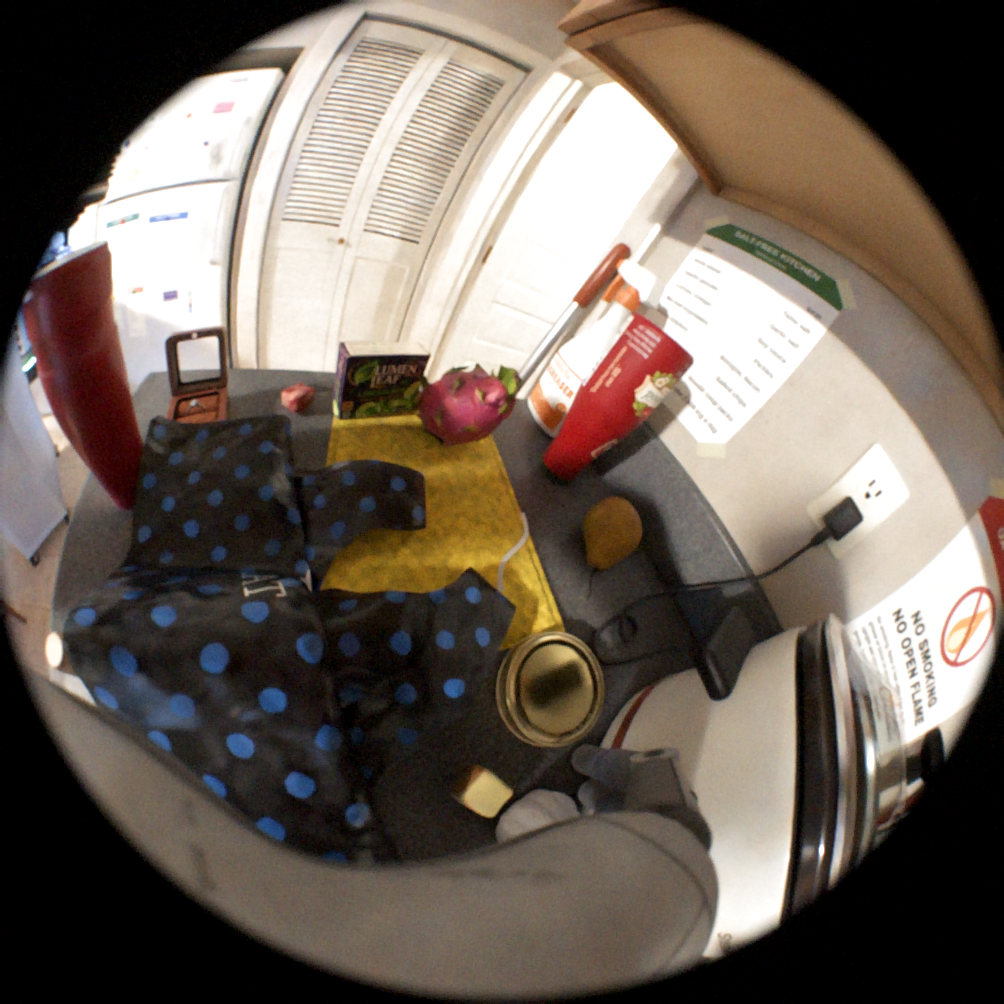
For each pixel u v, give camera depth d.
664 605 0.298
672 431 0.340
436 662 0.134
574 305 0.393
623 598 0.277
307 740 0.068
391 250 0.969
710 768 0.076
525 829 0.086
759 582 0.244
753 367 0.240
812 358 0.179
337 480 0.190
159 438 0.113
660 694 0.158
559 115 0.499
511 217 0.866
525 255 1.039
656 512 0.344
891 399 0.108
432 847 0.081
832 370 0.162
